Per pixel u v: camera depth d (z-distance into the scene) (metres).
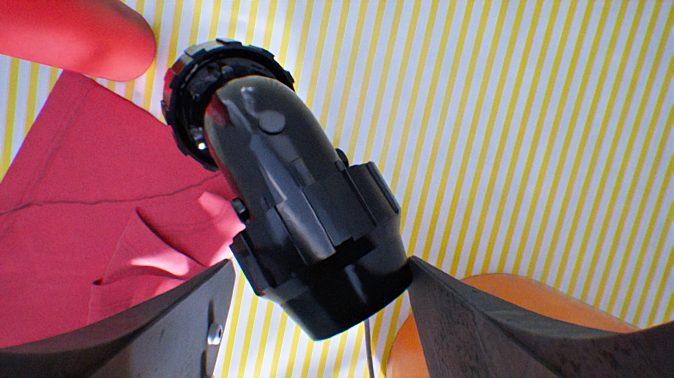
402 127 0.301
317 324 0.120
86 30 0.198
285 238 0.113
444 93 0.300
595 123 0.311
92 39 0.205
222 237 0.291
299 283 0.115
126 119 0.285
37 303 0.301
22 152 0.284
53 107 0.281
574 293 0.331
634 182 0.320
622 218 0.324
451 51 0.295
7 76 0.278
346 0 0.285
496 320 0.079
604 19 0.299
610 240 0.326
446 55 0.296
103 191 0.292
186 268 0.291
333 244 0.111
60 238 0.295
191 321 0.102
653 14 0.301
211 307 0.118
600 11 0.298
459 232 0.317
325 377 0.328
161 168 0.292
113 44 0.225
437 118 0.302
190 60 0.159
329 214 0.113
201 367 0.111
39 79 0.280
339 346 0.325
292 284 0.115
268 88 0.138
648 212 0.325
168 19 0.279
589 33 0.300
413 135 0.303
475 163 0.309
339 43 0.289
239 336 0.318
